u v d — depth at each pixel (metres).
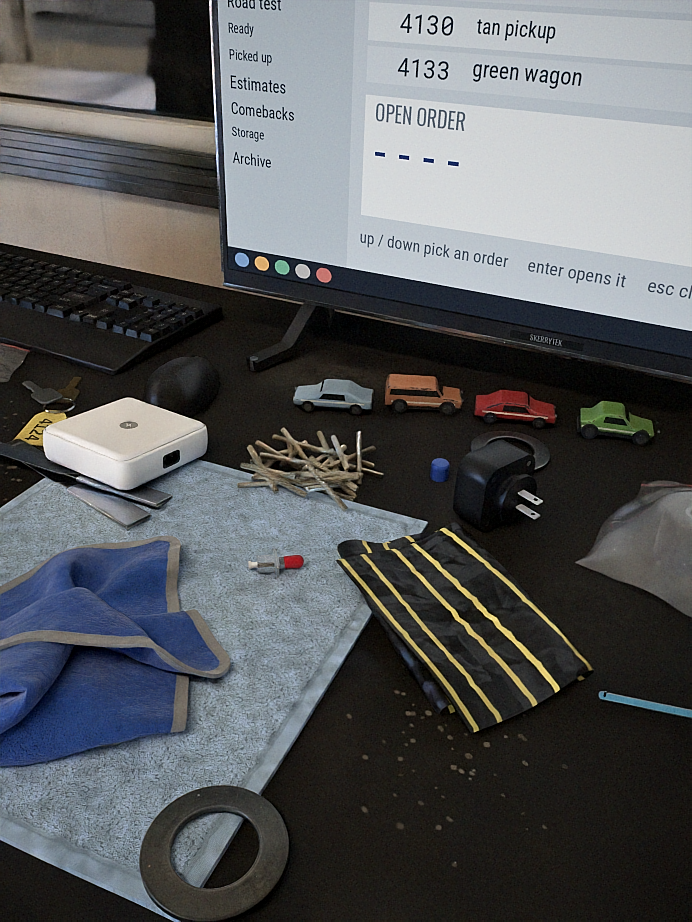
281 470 0.701
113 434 0.664
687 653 0.530
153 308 0.943
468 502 0.626
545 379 0.870
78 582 0.549
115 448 0.641
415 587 0.553
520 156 0.725
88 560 0.560
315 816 0.422
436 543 0.592
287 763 0.449
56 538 0.604
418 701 0.489
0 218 1.592
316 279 0.869
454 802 0.431
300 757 0.452
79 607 0.486
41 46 3.044
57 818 0.411
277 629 0.530
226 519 0.630
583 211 0.723
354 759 0.452
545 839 0.415
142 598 0.547
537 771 0.449
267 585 0.567
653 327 0.743
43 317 0.930
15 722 0.424
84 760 0.440
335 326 0.975
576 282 0.754
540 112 0.702
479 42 0.697
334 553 0.599
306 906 0.382
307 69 0.771
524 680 0.494
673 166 0.677
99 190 1.461
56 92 3.161
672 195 0.687
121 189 1.415
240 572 0.578
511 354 0.922
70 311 0.936
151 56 3.589
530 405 0.774
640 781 0.446
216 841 0.403
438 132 0.746
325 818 0.421
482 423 0.783
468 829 0.418
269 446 0.735
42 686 0.430
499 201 0.751
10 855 0.398
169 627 0.513
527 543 0.624
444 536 0.596
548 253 0.753
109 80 3.398
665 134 0.669
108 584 0.546
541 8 0.666
